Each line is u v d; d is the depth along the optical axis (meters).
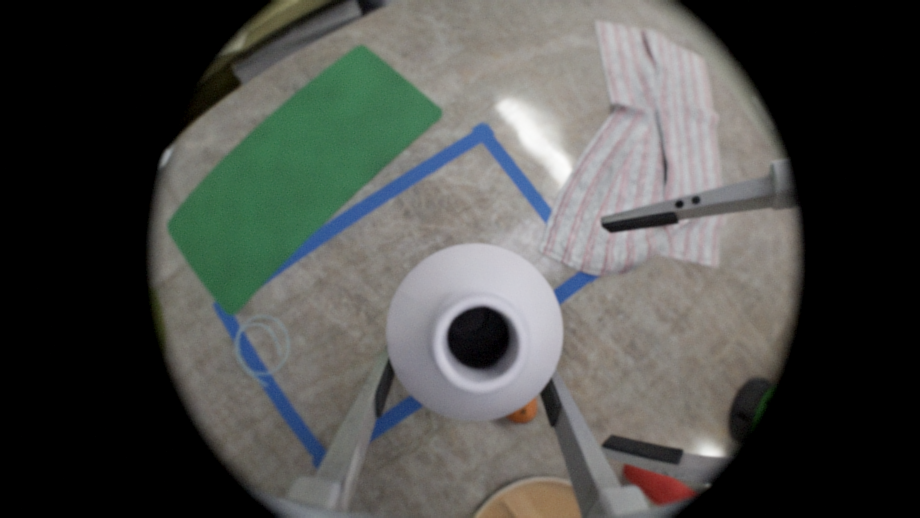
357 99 0.516
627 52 0.597
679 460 0.095
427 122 0.523
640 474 0.431
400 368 0.116
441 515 0.437
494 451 0.462
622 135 0.555
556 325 0.121
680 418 0.500
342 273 0.476
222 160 0.475
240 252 0.459
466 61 0.554
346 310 0.469
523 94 0.556
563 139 0.551
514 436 0.468
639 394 0.499
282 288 0.463
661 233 0.493
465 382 0.078
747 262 0.561
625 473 0.466
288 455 0.426
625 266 0.502
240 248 0.460
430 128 0.526
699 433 0.500
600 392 0.492
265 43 0.729
